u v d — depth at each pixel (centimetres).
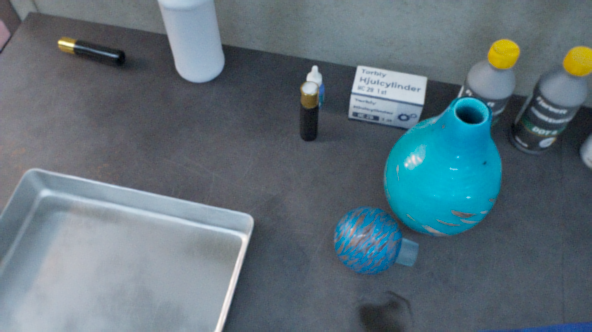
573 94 74.7
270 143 89.1
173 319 74.5
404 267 78.0
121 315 74.9
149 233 81.0
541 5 77.2
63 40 97.8
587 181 84.4
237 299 76.1
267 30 94.9
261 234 81.0
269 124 91.0
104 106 93.6
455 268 77.7
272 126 90.8
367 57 94.6
